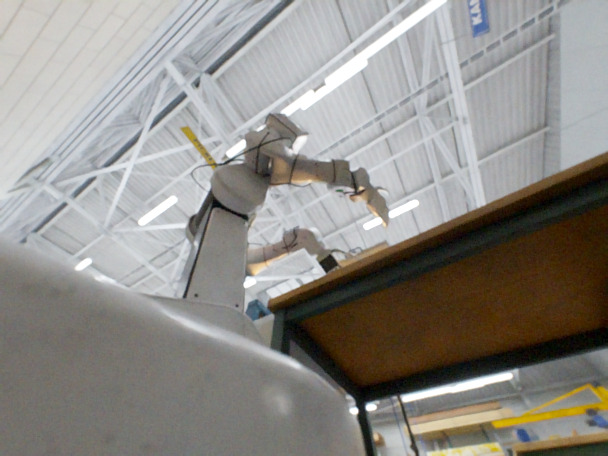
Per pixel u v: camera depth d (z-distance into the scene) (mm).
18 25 1487
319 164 676
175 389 78
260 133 661
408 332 895
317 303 762
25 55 1699
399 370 1049
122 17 1964
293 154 661
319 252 901
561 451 1517
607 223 617
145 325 86
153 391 74
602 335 834
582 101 5770
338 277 747
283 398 99
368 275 730
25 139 2576
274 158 619
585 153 6310
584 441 1477
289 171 652
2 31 1457
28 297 71
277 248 909
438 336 905
